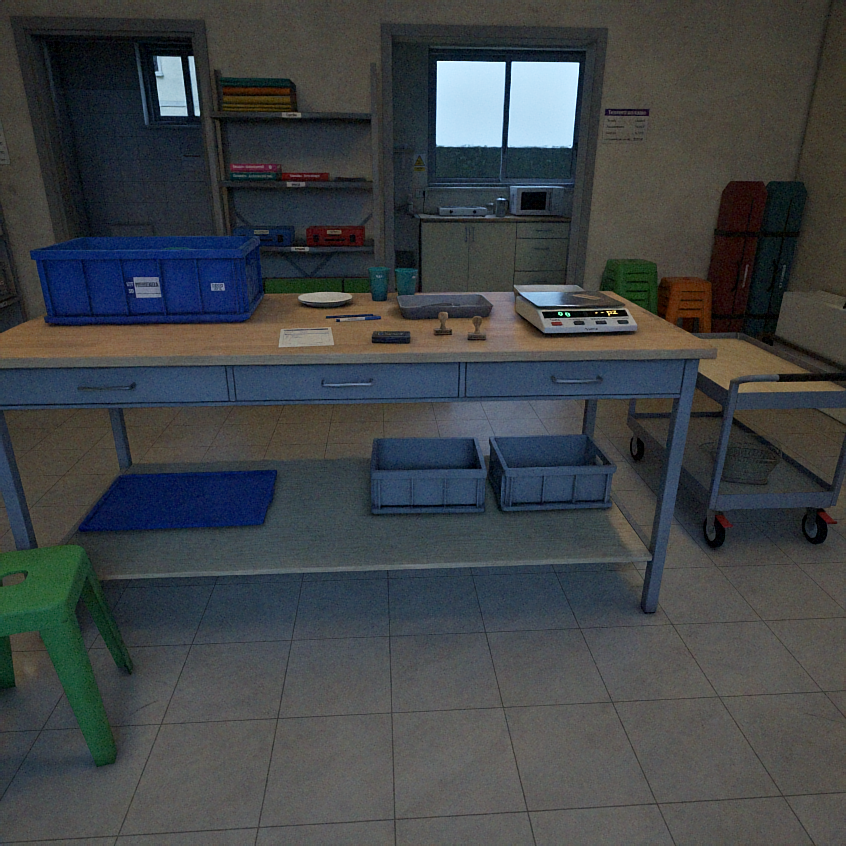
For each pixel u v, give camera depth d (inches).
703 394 161.86
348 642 76.93
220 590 86.20
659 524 77.18
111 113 238.02
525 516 87.80
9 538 97.89
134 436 134.88
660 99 165.95
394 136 247.60
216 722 65.78
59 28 151.03
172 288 75.67
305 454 126.94
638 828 55.47
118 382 66.15
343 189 168.94
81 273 73.57
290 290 163.71
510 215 251.47
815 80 166.67
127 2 150.41
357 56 157.72
